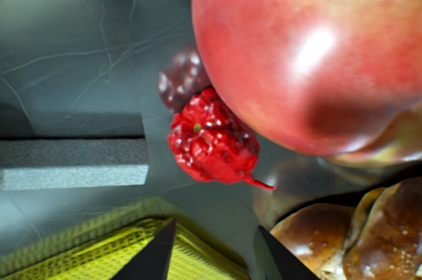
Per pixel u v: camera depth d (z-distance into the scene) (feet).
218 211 0.967
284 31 0.280
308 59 0.280
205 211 0.952
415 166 1.003
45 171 0.618
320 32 0.269
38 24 0.485
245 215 1.015
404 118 0.373
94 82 0.574
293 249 0.988
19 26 0.482
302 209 1.017
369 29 0.259
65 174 0.635
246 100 0.327
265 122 0.330
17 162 0.607
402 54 0.265
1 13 0.465
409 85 0.279
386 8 0.253
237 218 1.019
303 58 0.281
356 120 0.300
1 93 0.554
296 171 0.896
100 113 0.625
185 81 0.610
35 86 0.557
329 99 0.292
